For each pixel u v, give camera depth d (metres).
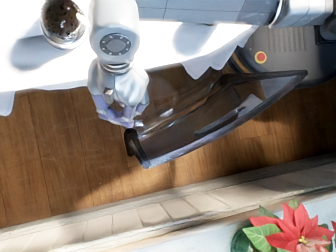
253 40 1.456
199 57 0.949
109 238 0.999
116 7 0.529
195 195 1.477
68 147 1.593
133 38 0.540
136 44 0.553
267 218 0.775
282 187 1.310
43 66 0.859
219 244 1.042
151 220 1.212
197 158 1.676
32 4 0.862
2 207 1.545
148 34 0.899
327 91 1.782
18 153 1.562
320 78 1.495
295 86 1.488
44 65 0.860
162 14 0.612
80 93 1.608
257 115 1.726
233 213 1.051
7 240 1.373
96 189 1.604
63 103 1.596
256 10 0.629
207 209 1.206
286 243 0.733
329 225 1.093
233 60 1.589
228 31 0.929
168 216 1.222
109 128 1.622
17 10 0.856
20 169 1.561
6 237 1.387
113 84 0.634
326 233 0.748
